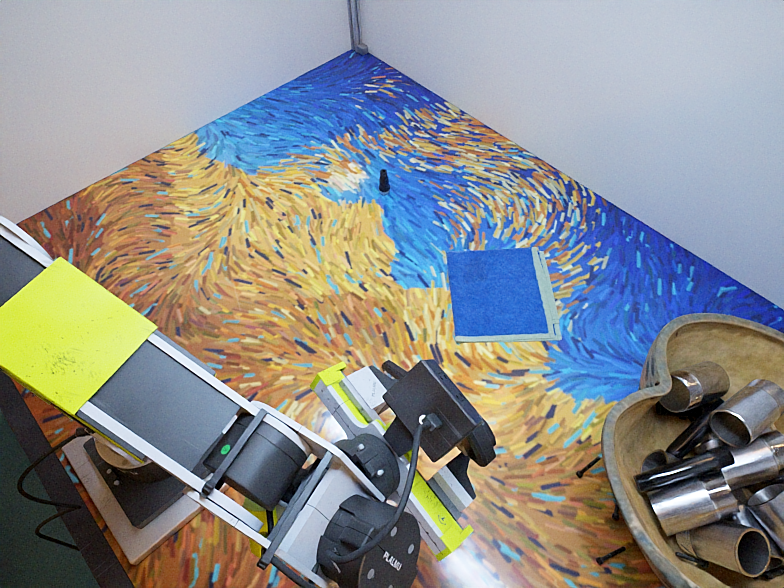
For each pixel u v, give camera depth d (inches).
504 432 29.19
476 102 42.78
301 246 36.59
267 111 44.73
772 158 28.64
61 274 13.35
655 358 24.78
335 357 31.83
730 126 29.27
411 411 16.54
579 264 35.55
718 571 24.32
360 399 18.80
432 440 16.24
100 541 26.39
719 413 25.21
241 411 14.48
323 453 14.32
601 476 27.84
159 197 39.29
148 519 25.86
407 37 44.29
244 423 13.92
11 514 57.26
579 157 38.31
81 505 27.35
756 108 27.77
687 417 28.20
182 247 36.63
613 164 36.49
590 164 37.95
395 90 46.19
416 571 14.76
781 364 26.02
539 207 38.43
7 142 34.41
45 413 30.01
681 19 27.92
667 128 32.06
